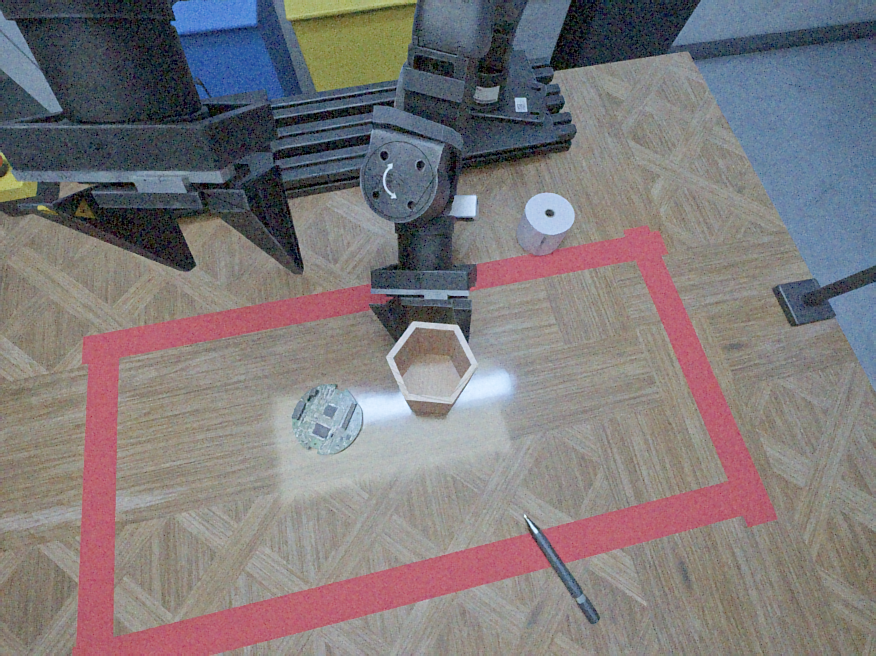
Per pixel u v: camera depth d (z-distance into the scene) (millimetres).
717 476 458
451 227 364
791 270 539
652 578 426
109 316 514
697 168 590
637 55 1167
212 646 404
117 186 173
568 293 527
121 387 485
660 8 1034
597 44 1099
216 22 863
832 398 486
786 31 1569
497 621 413
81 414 475
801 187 1423
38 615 411
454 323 513
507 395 485
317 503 447
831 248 1348
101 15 138
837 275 1317
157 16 151
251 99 566
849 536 439
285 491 450
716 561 431
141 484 452
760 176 1437
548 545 423
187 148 157
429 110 319
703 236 555
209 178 165
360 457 462
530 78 581
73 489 449
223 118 165
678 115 621
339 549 433
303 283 529
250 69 979
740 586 424
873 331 1257
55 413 475
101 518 440
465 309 361
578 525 441
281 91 1054
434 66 305
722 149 601
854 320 1268
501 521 442
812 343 508
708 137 608
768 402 484
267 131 203
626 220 562
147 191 166
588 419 477
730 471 459
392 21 937
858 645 407
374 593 420
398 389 487
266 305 519
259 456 462
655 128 613
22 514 441
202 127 153
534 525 431
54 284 527
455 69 293
